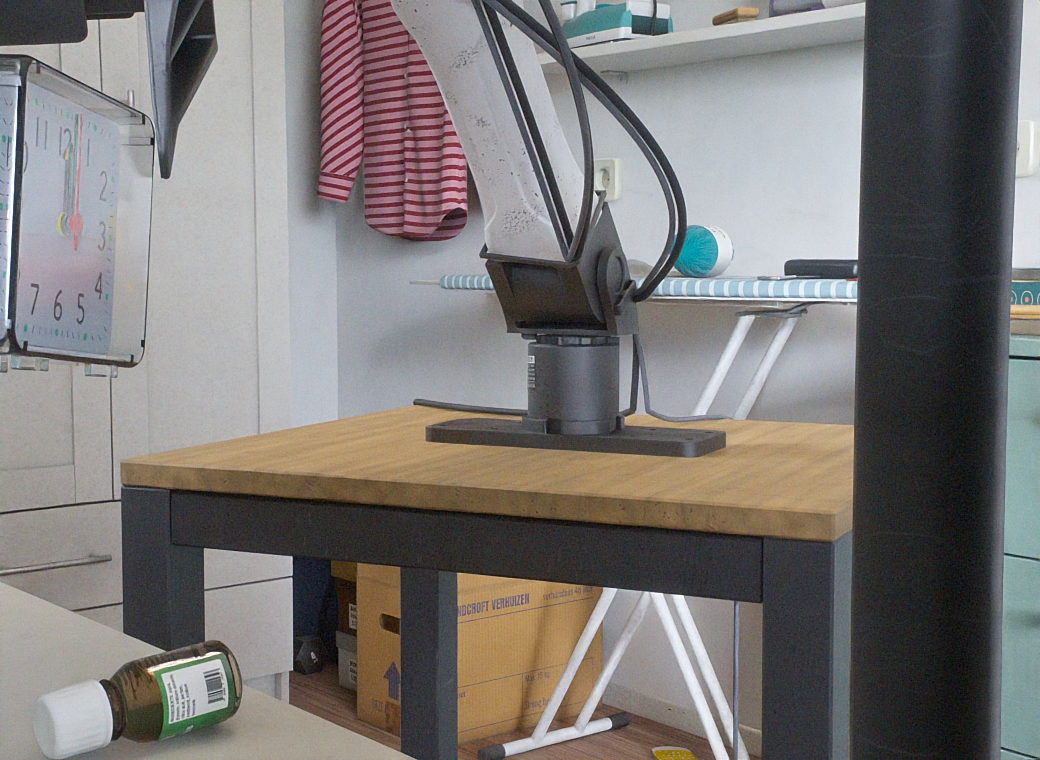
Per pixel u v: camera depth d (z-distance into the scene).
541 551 0.863
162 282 2.906
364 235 3.748
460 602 2.870
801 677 0.804
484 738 2.934
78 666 0.632
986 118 0.252
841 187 2.625
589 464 0.958
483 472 0.923
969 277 0.253
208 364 2.977
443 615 1.308
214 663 0.541
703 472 0.925
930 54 0.250
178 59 0.566
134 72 2.836
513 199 0.959
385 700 2.969
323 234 3.823
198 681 0.535
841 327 2.641
